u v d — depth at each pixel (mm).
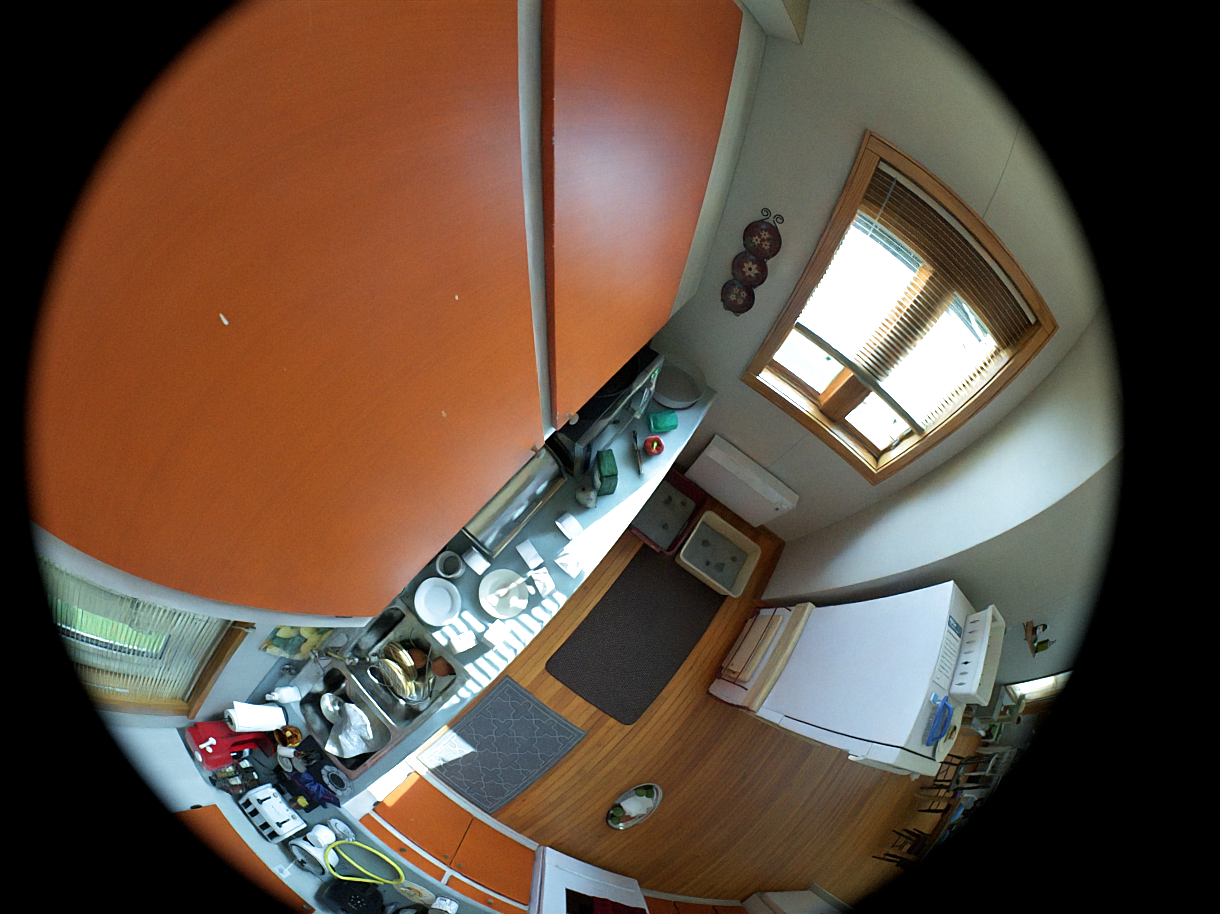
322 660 732
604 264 463
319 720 634
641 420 1319
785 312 900
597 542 1061
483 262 283
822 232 623
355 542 353
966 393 484
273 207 98
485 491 614
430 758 1080
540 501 1057
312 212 124
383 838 351
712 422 1577
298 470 227
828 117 340
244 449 165
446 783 991
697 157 441
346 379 232
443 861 377
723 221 835
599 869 590
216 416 131
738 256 879
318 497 264
